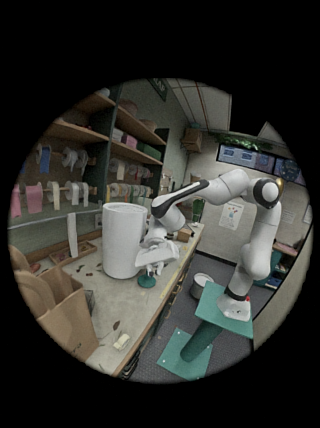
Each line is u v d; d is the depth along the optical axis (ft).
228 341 3.543
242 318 1.823
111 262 1.955
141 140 3.493
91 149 2.075
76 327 0.707
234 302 1.872
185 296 5.573
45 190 1.449
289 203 6.123
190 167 8.442
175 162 6.649
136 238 1.917
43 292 0.458
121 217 1.683
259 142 6.026
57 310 0.545
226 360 2.876
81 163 1.859
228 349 3.246
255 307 5.126
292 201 5.996
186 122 6.222
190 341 2.720
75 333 0.701
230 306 1.898
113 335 1.209
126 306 1.640
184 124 6.075
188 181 8.772
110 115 1.717
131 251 1.946
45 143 1.459
